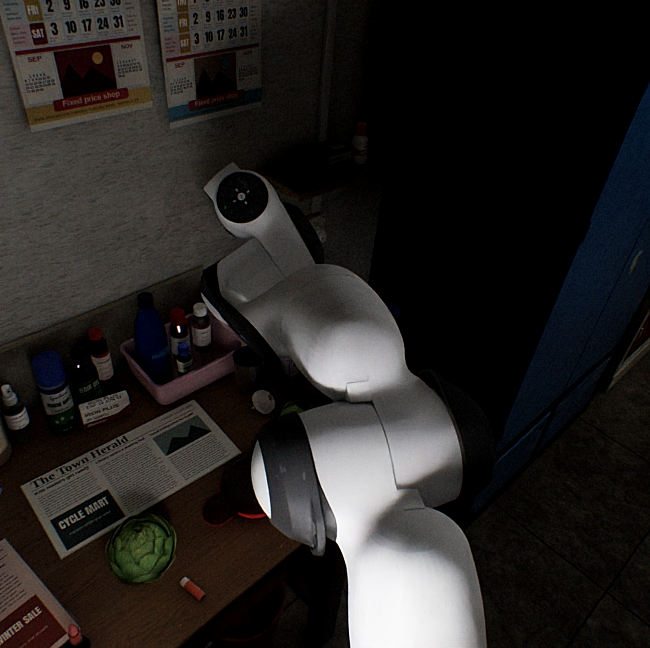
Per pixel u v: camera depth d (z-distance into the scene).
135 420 1.325
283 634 1.723
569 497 2.161
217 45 1.182
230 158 1.375
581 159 1.169
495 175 1.317
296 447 0.493
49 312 1.252
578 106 1.134
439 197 1.451
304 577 1.854
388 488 0.494
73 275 1.246
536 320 1.391
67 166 1.119
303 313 0.569
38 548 1.088
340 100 1.528
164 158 1.254
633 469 2.283
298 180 1.377
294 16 1.301
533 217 1.292
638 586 1.928
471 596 0.457
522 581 1.905
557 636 1.786
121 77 1.087
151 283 1.402
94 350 1.352
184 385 1.357
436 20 1.273
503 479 2.038
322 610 1.563
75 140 1.104
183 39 1.127
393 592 0.442
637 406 2.541
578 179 1.189
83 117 1.074
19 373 1.271
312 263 0.828
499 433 1.659
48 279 1.211
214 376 1.416
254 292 0.819
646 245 1.714
